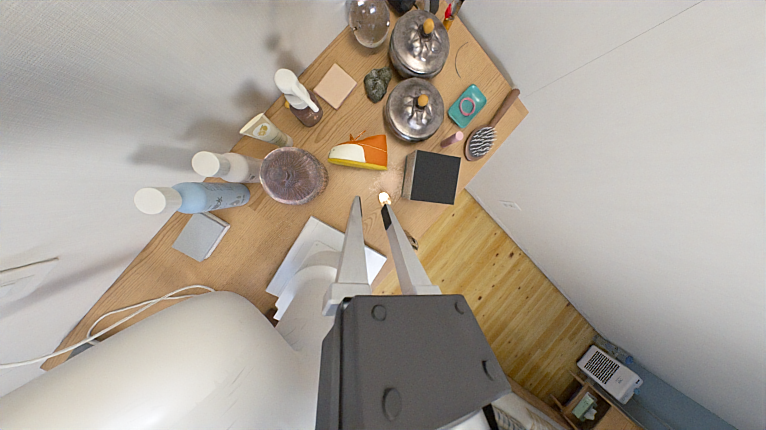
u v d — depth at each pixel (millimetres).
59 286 241
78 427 67
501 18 373
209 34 183
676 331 791
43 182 160
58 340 308
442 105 328
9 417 62
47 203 172
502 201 1021
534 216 909
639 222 511
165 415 87
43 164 152
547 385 1687
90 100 149
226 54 210
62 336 309
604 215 584
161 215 304
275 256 365
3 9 98
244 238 350
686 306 629
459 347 73
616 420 1332
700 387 1060
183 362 94
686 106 286
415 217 407
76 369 77
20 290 199
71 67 130
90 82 142
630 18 260
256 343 125
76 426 67
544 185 681
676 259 515
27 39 109
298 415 127
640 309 866
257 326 133
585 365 1647
